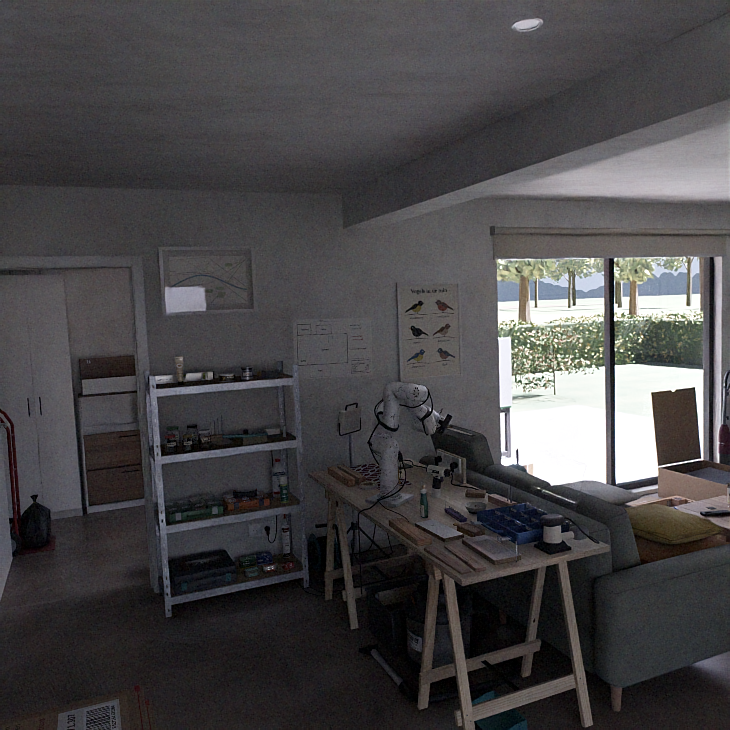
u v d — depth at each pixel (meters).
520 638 3.543
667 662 2.881
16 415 5.762
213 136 2.964
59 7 1.668
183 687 3.214
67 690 3.230
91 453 6.070
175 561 4.232
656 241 5.819
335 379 4.726
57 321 5.843
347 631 3.698
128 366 6.328
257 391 4.507
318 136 3.041
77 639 3.736
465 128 3.009
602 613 2.818
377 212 4.122
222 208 4.339
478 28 1.905
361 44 1.986
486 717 2.879
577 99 2.440
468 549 2.712
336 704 3.025
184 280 4.260
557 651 3.398
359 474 3.811
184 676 3.311
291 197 4.517
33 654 3.589
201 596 4.024
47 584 4.523
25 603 4.236
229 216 4.360
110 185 3.987
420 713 2.933
